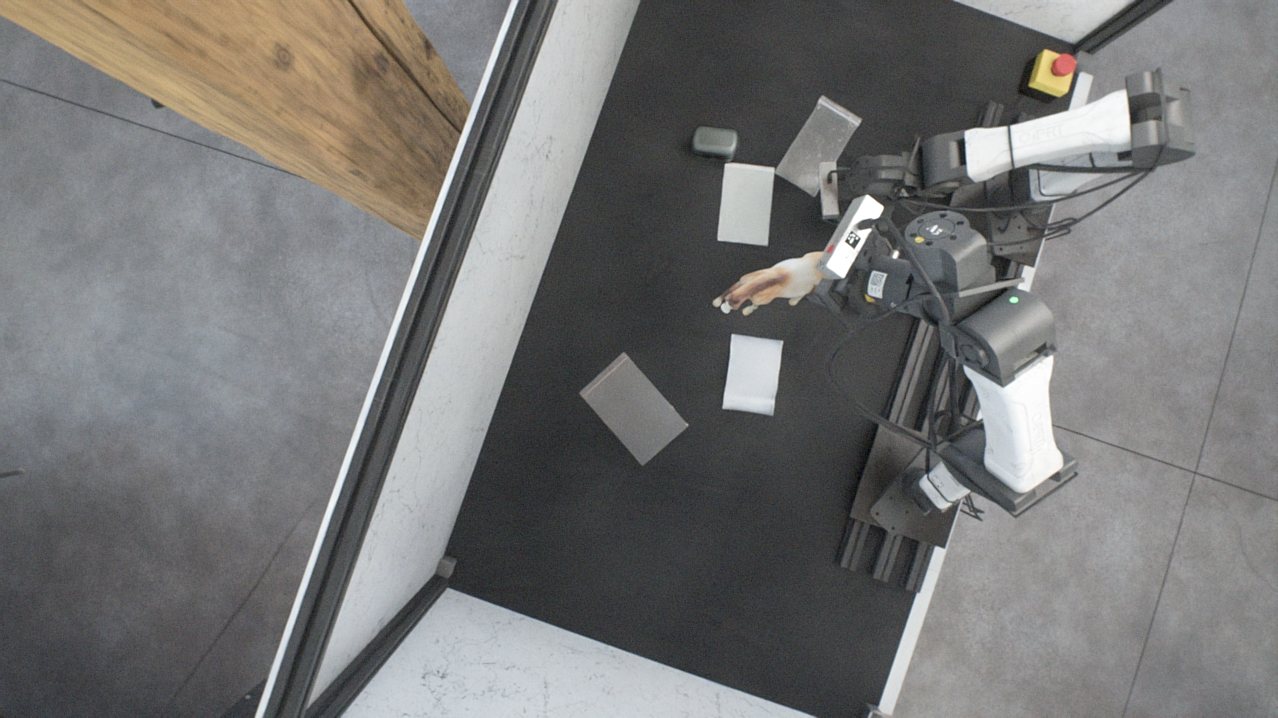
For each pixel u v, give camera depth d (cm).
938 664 184.3
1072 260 189.2
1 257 189.1
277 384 187.6
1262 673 184.1
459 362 78.0
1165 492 186.4
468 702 79.3
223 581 185.1
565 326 110.4
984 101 112.1
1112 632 184.6
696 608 108.4
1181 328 188.4
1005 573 185.4
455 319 70.4
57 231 189.5
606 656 104.0
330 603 53.9
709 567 108.7
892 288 61.2
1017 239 106.4
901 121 112.0
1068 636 184.6
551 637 104.0
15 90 191.3
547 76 73.1
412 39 74.6
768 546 108.9
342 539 54.8
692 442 109.6
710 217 111.2
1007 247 106.4
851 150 111.7
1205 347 188.2
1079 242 189.5
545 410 109.8
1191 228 189.7
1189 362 188.0
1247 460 186.8
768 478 109.4
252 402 187.3
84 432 186.9
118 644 184.3
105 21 39.2
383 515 68.5
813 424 109.8
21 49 191.8
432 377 69.3
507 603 108.5
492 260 77.0
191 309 188.5
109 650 184.2
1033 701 183.8
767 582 108.6
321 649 55.6
